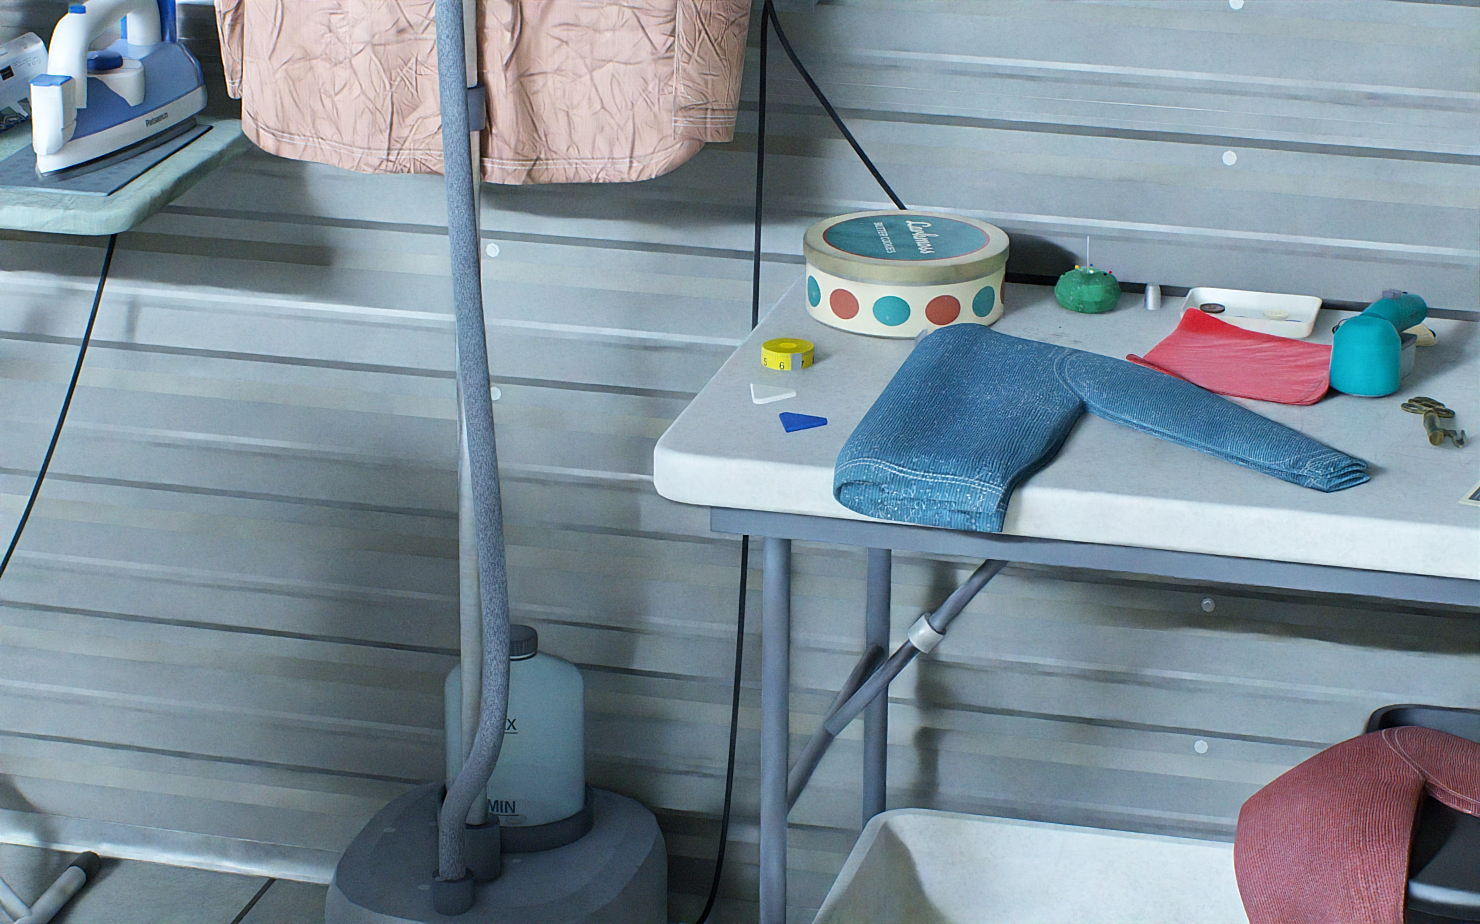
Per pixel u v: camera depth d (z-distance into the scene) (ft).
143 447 14.044
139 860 14.511
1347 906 10.949
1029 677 13.457
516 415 13.679
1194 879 12.864
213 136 13.072
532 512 13.742
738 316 13.330
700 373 13.427
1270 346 12.276
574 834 13.258
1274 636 13.210
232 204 13.671
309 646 14.191
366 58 12.240
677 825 14.040
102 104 12.642
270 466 13.941
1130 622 13.323
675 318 13.389
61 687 14.431
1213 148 12.802
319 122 12.360
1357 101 12.569
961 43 12.844
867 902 12.780
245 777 14.424
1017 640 13.427
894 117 13.017
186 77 13.094
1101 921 12.975
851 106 13.004
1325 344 12.355
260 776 14.406
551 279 13.477
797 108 13.080
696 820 14.015
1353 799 11.233
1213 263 12.854
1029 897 13.020
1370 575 11.025
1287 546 10.932
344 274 13.645
